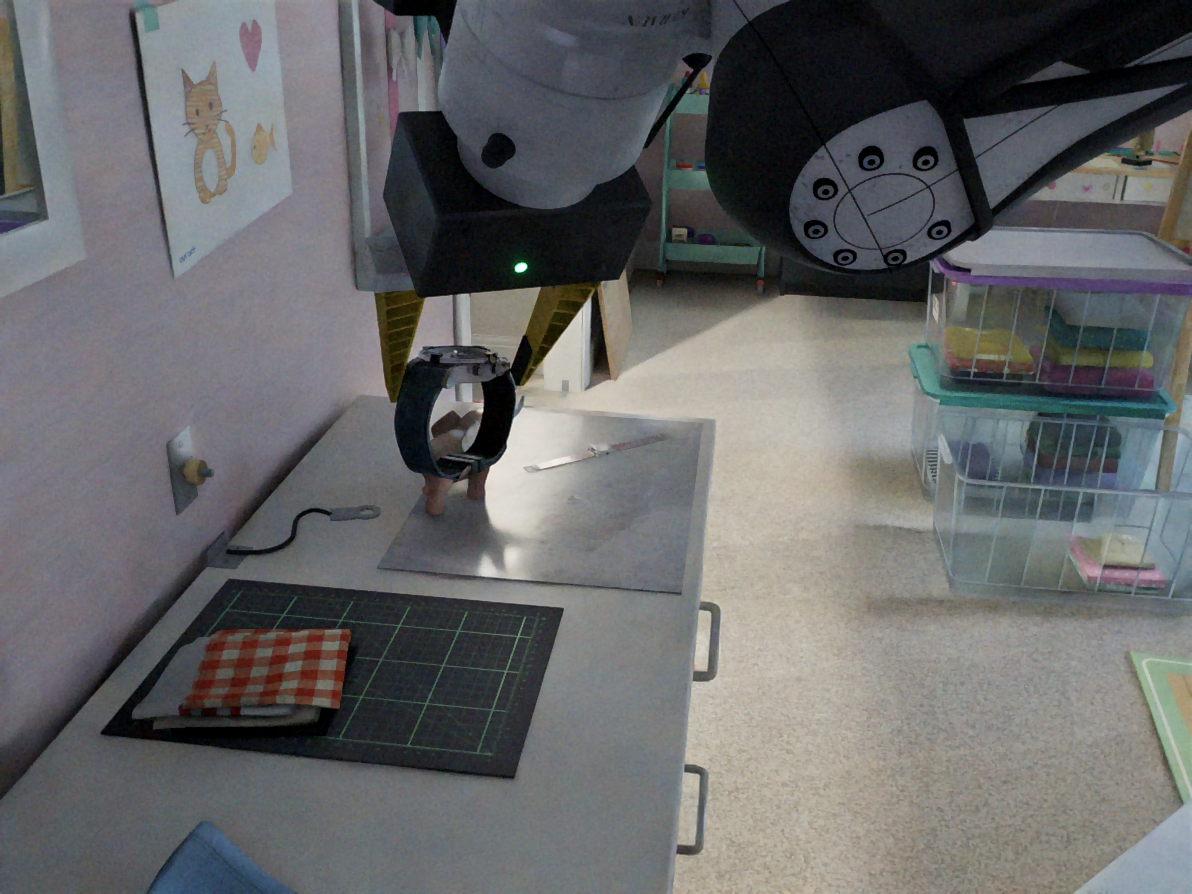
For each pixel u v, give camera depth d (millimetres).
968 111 314
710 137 359
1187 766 2067
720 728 2157
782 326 4442
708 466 1262
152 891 635
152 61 915
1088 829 1923
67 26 804
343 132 1376
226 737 811
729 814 1943
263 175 1151
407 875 701
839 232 352
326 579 1023
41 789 763
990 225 357
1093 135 341
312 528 1110
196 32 989
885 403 3714
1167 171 4236
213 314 1067
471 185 478
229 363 1109
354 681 879
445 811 754
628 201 500
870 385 3864
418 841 728
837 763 2070
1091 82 312
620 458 1271
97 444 884
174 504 1017
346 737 817
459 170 481
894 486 3142
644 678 896
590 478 1222
